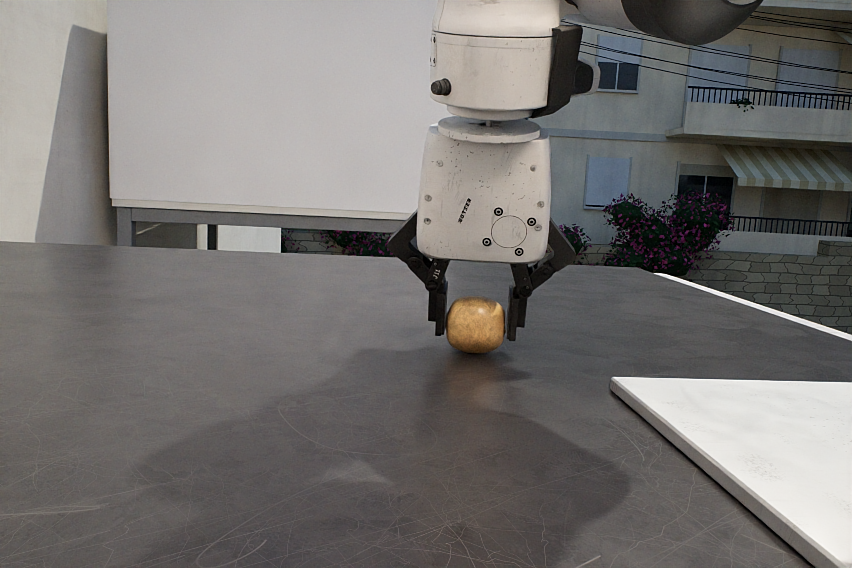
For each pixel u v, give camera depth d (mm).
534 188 492
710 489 330
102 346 525
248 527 272
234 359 509
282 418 394
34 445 339
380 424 393
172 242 2811
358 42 1982
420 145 2043
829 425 401
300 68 1977
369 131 2023
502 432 390
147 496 293
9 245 1084
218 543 260
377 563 252
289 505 292
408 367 513
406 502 300
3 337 536
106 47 2077
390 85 2009
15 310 631
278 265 1022
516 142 470
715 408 421
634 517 298
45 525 266
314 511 288
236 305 709
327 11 1961
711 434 376
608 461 357
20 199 1624
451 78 453
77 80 1894
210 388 440
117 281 812
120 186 1979
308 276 931
